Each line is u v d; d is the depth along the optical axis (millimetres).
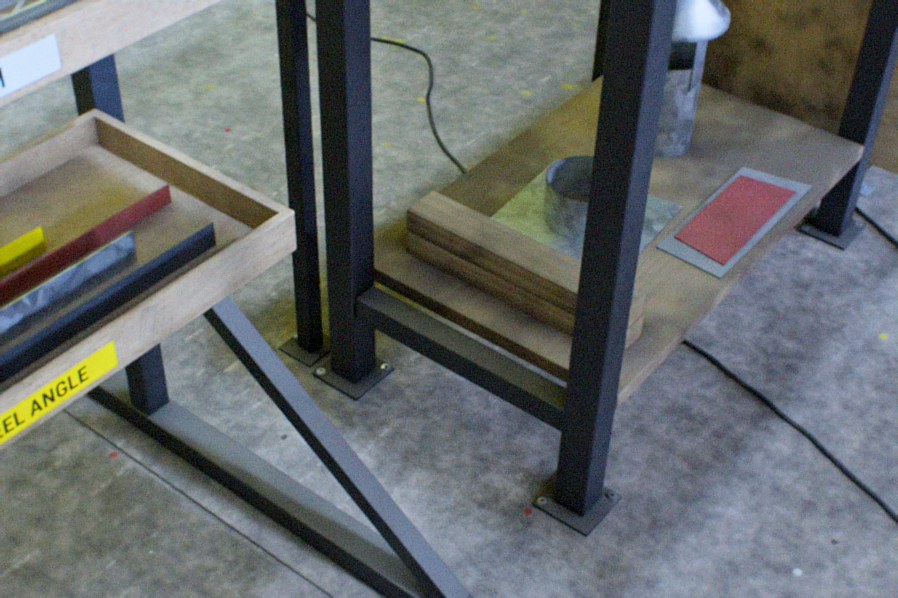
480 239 1763
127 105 2530
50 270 1307
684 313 1769
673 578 1666
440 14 2857
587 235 1458
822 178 2035
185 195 1423
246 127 2478
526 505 1756
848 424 1892
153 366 1774
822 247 2225
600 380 1569
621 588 1651
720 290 1810
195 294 1264
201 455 1761
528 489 1778
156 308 1225
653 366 1704
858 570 1682
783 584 1662
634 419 1889
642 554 1695
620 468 1813
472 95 2590
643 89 1306
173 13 1081
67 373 1161
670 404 1915
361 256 1785
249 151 2413
